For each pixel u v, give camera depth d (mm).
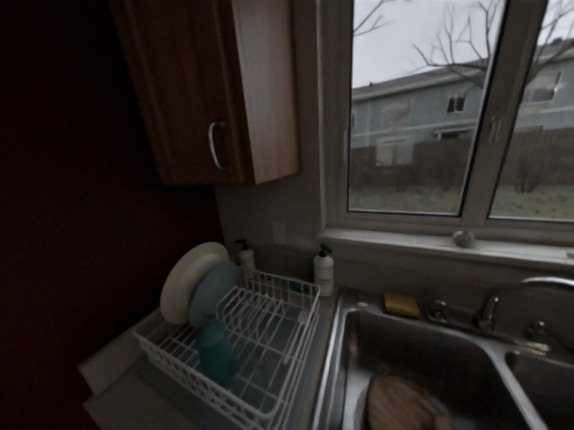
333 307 610
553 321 480
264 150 424
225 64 332
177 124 419
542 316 487
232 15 311
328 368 435
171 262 719
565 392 415
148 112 447
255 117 384
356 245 640
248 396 396
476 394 460
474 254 501
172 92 396
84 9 470
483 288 524
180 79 376
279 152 494
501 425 381
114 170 543
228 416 349
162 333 548
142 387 431
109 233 540
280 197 746
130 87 568
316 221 710
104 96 514
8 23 375
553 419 438
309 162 649
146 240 633
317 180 657
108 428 367
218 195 896
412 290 613
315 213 701
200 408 383
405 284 617
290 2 506
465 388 490
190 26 337
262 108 406
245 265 777
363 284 685
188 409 383
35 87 409
